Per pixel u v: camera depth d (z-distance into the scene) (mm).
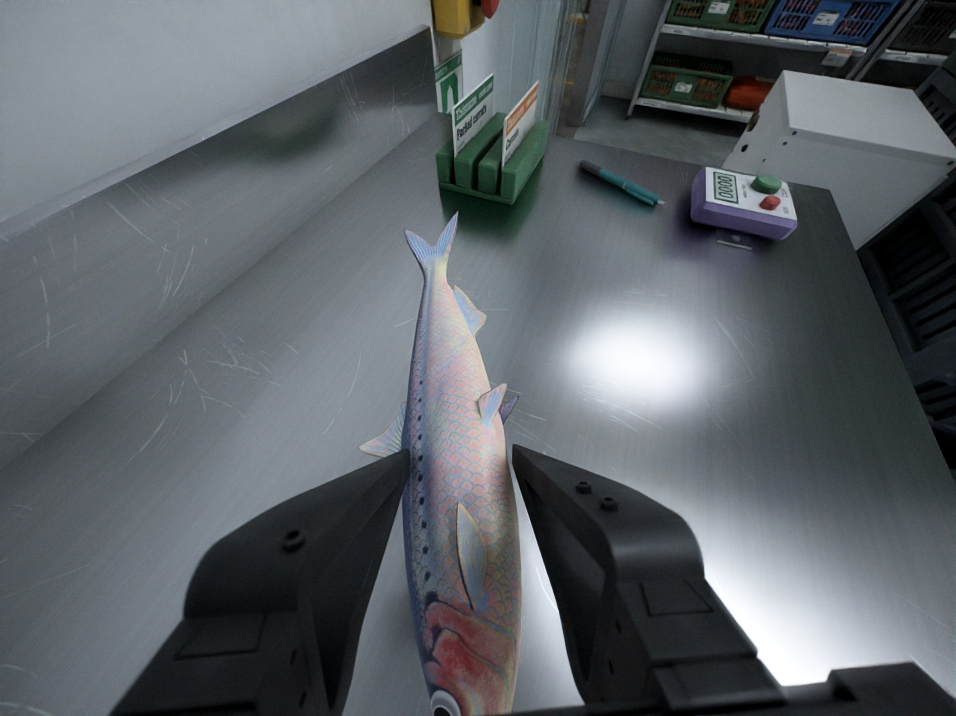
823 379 254
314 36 335
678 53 2629
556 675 155
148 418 220
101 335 221
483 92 380
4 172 190
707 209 345
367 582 91
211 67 264
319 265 310
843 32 2014
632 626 57
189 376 238
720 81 2435
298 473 202
